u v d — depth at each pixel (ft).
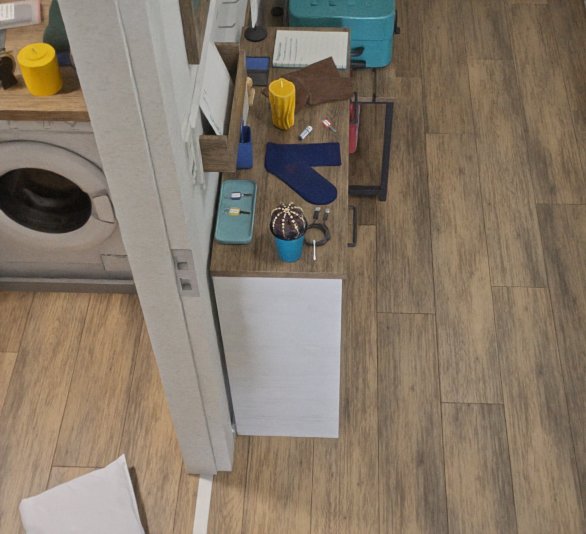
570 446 8.993
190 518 8.598
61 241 9.623
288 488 8.769
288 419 8.836
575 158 11.438
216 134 6.557
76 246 9.666
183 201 5.863
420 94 12.224
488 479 8.792
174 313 6.736
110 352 9.763
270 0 10.753
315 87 8.271
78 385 9.517
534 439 9.047
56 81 7.830
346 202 7.432
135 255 6.210
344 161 7.721
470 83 12.344
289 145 7.824
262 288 7.178
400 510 8.613
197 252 6.478
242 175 7.640
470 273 10.342
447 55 12.715
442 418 9.208
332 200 7.437
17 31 8.431
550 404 9.286
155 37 4.895
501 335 9.815
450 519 8.550
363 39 9.645
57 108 7.770
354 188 10.915
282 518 8.583
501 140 11.657
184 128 5.904
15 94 7.890
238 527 8.536
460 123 11.864
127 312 10.085
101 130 5.300
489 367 9.570
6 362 9.707
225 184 7.544
